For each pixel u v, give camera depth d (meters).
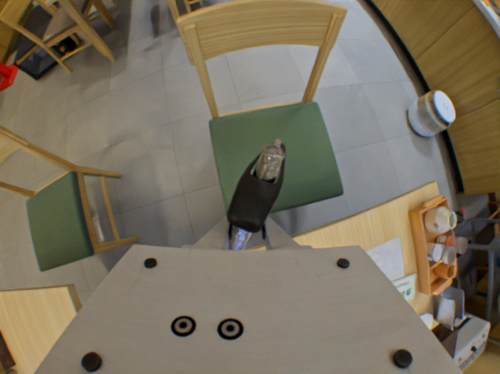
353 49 1.251
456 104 0.955
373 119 1.186
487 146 0.797
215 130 0.668
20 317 0.287
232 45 0.447
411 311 0.051
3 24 0.821
